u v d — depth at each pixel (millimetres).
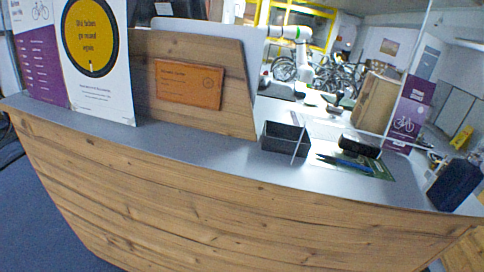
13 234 846
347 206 315
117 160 396
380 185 345
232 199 381
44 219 1018
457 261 953
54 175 523
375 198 312
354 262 438
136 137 369
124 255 737
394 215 309
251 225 415
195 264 597
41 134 427
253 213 392
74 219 678
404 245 375
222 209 404
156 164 349
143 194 438
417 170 409
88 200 538
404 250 386
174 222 473
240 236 447
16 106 386
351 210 319
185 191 397
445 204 277
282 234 414
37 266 762
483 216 275
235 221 418
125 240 630
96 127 374
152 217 486
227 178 331
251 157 372
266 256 479
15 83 1433
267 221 398
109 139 348
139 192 438
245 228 425
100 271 874
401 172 393
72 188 529
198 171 336
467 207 300
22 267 719
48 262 807
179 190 400
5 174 1193
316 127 526
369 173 374
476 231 890
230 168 336
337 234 385
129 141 354
